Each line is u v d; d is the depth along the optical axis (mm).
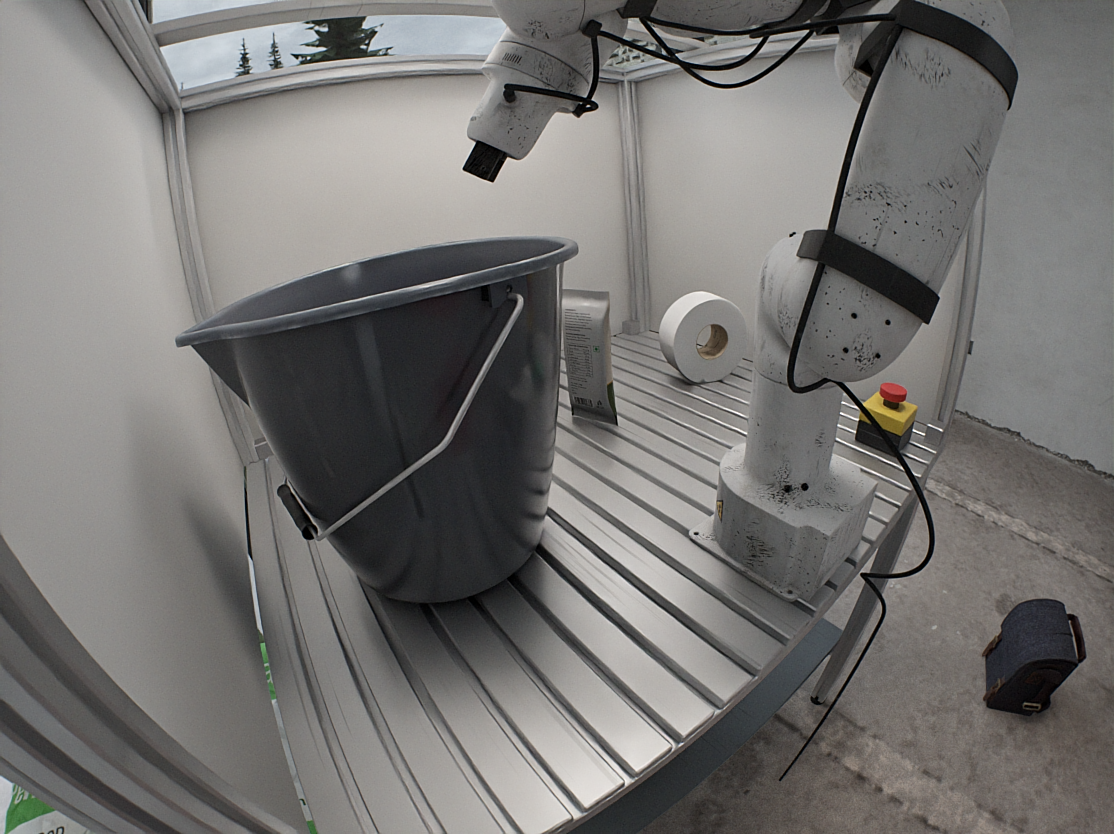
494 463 331
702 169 782
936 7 124
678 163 820
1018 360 1620
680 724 280
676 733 276
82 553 124
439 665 340
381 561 348
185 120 431
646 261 989
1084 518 1139
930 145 157
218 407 573
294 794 221
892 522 446
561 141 805
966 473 1559
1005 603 965
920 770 656
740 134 684
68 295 154
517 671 334
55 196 136
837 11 206
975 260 433
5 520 79
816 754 776
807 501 365
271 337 238
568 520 498
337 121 572
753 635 340
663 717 287
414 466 274
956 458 1665
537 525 422
